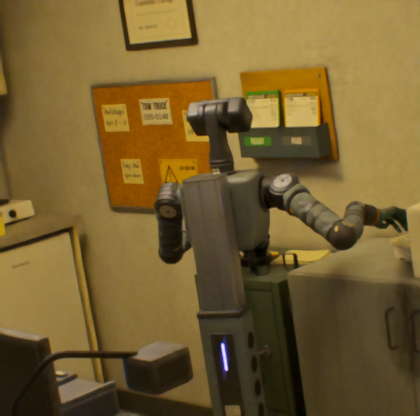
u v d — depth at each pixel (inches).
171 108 188.82
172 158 191.31
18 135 219.72
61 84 207.53
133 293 206.88
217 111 143.46
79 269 209.06
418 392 144.11
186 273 196.15
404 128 159.18
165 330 203.22
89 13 198.14
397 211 150.53
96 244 210.90
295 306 155.27
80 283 209.80
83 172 208.81
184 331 199.85
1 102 221.14
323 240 173.83
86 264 214.26
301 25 167.38
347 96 164.66
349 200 168.71
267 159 177.85
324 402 155.57
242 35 175.57
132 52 192.98
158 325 204.20
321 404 156.03
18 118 218.54
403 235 154.43
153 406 209.61
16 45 214.04
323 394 155.36
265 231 146.00
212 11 178.63
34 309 201.66
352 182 167.58
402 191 161.83
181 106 187.15
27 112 216.21
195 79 183.41
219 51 179.55
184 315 198.91
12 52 215.34
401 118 159.14
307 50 167.70
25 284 200.31
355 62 162.32
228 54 178.41
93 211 209.35
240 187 142.08
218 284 141.71
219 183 139.17
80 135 207.06
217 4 177.59
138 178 198.03
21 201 209.71
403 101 158.26
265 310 163.43
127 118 196.52
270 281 161.58
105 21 195.82
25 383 72.94
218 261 141.07
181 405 204.17
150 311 204.82
